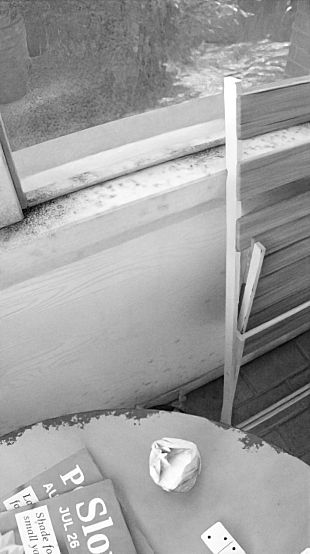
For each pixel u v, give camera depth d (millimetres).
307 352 1257
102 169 486
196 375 1123
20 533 357
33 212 458
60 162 511
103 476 396
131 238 547
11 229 443
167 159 504
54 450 417
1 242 432
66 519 366
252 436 422
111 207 460
